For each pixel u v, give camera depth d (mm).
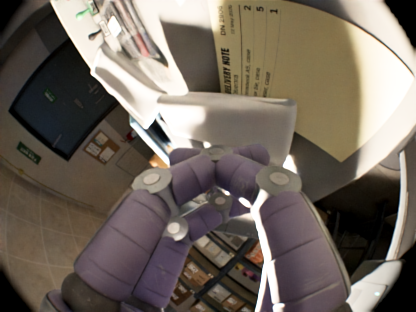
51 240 839
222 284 1228
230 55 141
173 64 232
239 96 172
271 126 150
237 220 267
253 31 97
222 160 73
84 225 1738
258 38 100
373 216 673
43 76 848
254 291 1339
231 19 99
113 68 246
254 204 58
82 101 1535
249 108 146
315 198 223
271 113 134
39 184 1219
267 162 80
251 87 160
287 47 88
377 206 594
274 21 75
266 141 175
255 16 82
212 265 1727
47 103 1076
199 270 1419
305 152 171
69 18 167
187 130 262
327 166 150
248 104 146
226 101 163
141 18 163
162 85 338
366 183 681
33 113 926
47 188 1371
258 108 140
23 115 780
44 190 1312
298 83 109
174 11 124
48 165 1324
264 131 163
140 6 136
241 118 165
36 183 1164
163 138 688
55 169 1452
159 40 194
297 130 154
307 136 147
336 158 127
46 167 1298
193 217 91
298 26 65
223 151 82
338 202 1177
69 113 1440
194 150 88
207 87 226
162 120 451
